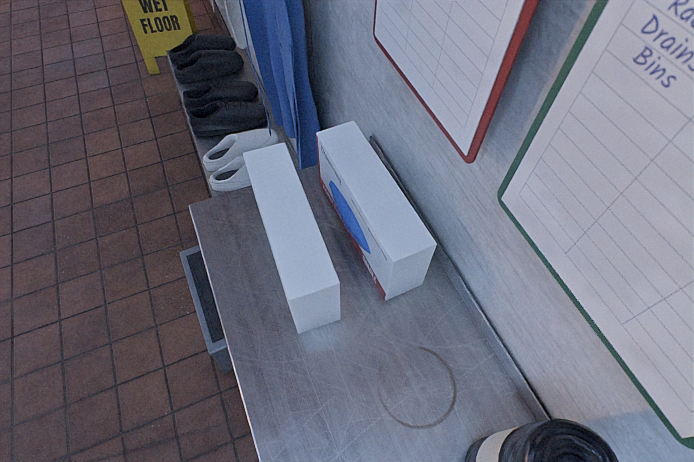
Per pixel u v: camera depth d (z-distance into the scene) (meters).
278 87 1.087
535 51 0.335
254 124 1.654
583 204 0.292
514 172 0.354
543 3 0.313
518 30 0.297
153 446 1.327
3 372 1.442
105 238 1.733
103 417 1.370
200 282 1.377
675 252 0.240
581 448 0.322
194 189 1.875
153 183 1.890
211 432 1.350
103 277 1.638
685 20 0.197
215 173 1.471
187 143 2.023
